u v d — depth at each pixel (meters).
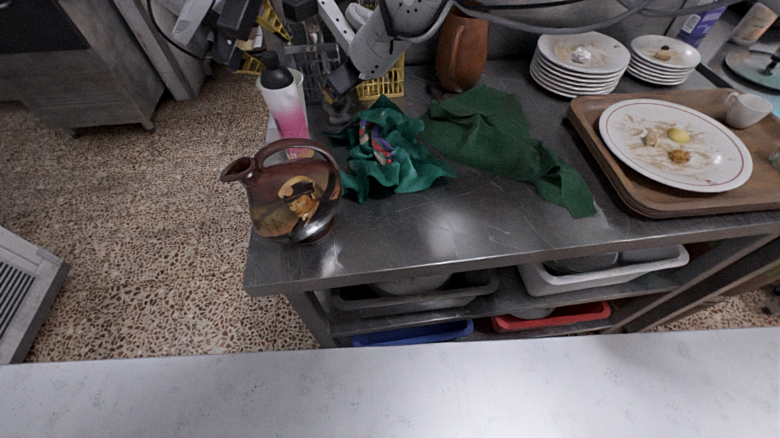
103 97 1.770
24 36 1.474
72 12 1.480
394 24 0.439
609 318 1.204
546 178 0.631
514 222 0.570
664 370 0.423
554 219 0.575
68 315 1.343
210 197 1.721
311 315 0.698
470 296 0.783
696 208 0.543
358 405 0.396
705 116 0.680
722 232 0.578
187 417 0.387
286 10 0.511
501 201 0.598
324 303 0.875
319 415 0.390
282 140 0.410
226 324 1.327
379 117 0.585
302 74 0.707
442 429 0.382
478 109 0.754
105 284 1.425
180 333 1.304
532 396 0.404
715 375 0.420
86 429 0.379
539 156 0.655
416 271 0.531
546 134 0.711
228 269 1.474
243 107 2.184
